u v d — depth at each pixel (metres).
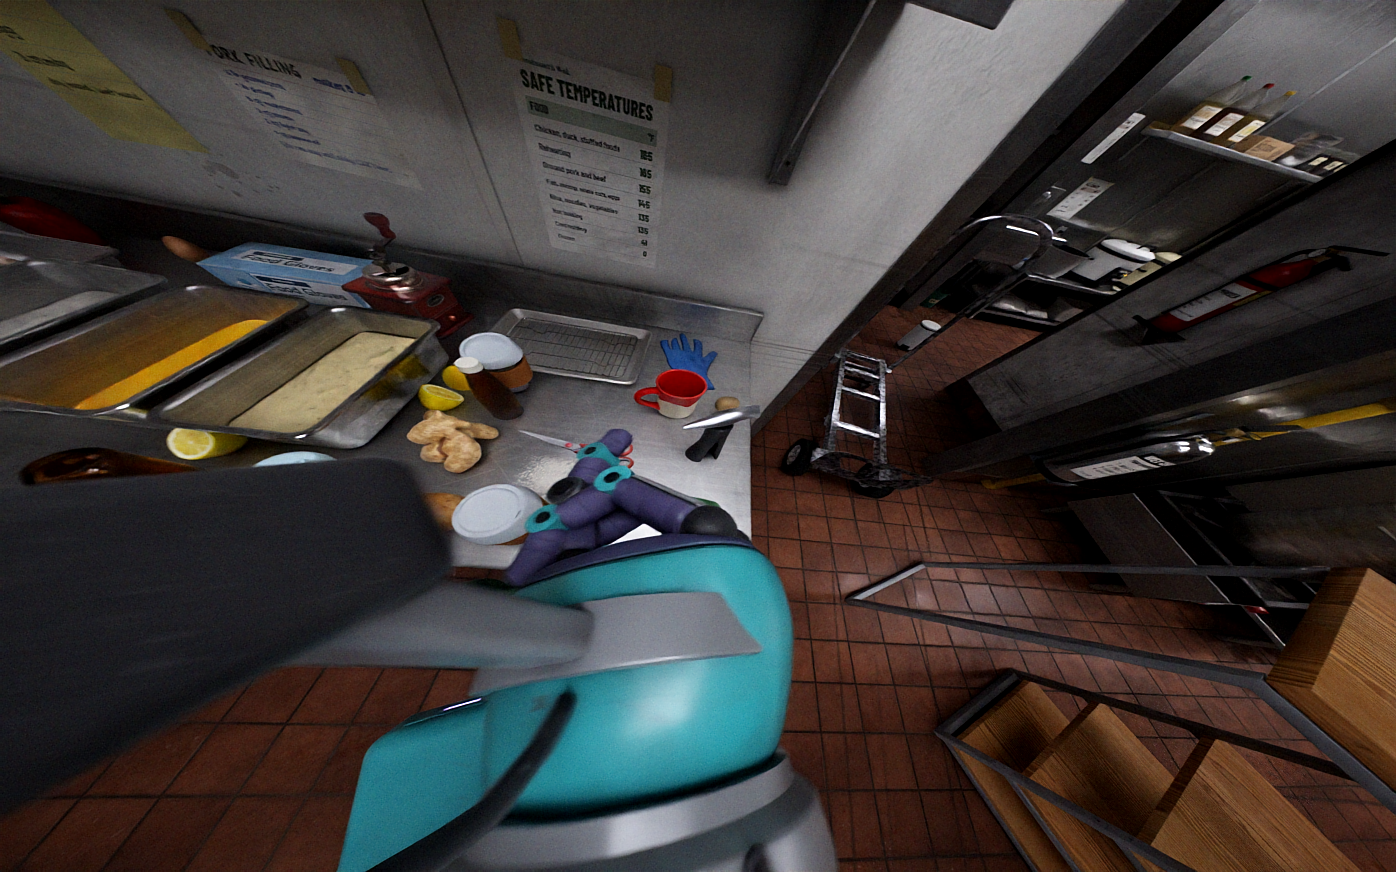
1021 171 2.139
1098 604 1.423
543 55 0.367
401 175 0.499
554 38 0.356
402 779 0.307
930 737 1.012
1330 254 0.977
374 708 0.838
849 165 0.445
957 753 0.965
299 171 0.507
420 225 0.578
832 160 0.441
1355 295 0.967
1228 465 1.290
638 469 0.498
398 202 0.542
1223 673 0.442
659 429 0.556
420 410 0.495
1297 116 2.098
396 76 0.395
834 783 0.905
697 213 0.522
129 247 0.604
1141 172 2.435
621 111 0.408
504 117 0.424
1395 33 1.773
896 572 1.346
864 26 0.332
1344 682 0.398
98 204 0.564
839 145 0.425
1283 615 1.360
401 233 0.596
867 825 0.865
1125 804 0.809
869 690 1.062
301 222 0.591
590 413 0.551
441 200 0.533
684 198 0.502
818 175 0.459
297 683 0.842
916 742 0.997
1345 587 0.519
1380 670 0.419
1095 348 1.546
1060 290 3.436
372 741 0.803
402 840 0.286
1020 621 1.308
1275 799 0.703
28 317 0.424
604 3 0.331
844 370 1.829
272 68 0.395
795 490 1.518
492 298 0.706
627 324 0.735
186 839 0.673
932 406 2.155
